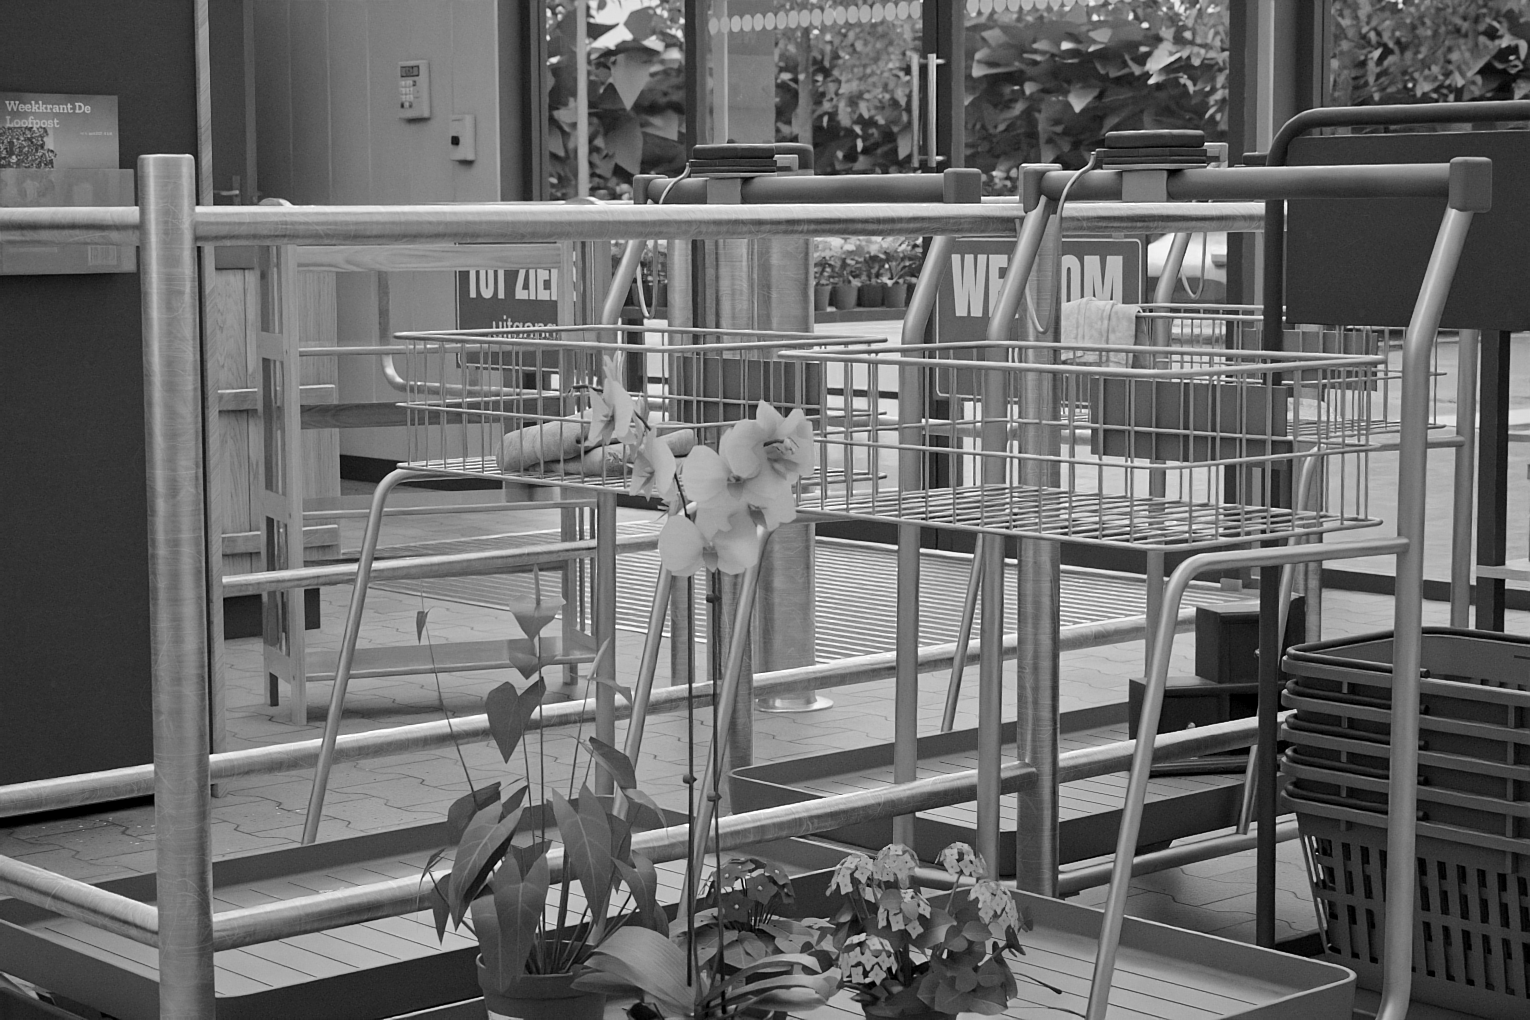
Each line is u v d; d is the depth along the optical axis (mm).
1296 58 7215
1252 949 2814
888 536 8140
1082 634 4249
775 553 5497
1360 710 3265
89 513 4540
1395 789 2691
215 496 4675
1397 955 2701
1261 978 2805
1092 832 3437
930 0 7865
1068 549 7631
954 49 7823
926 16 7880
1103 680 5854
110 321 4541
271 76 10543
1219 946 2844
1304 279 3250
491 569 5766
